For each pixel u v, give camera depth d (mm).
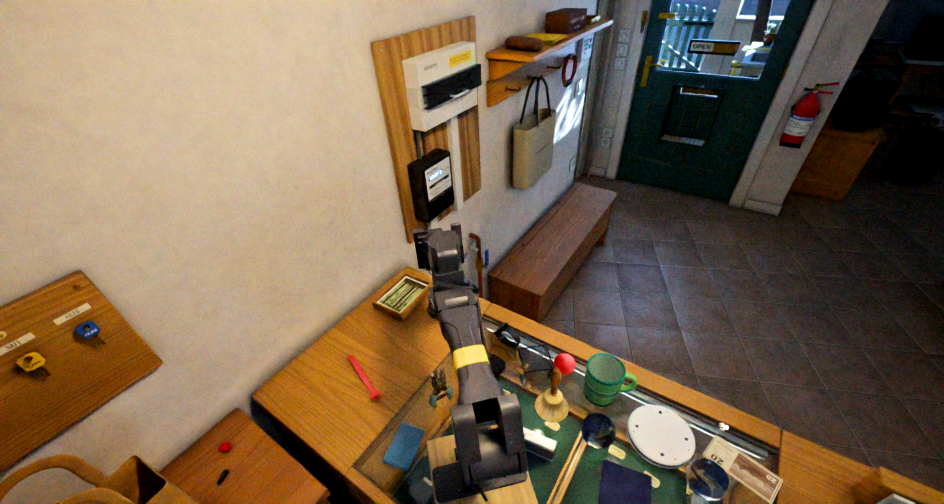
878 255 2714
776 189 3055
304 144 966
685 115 3019
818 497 793
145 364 805
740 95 2864
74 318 684
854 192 3357
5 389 639
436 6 1180
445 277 696
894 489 714
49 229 637
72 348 695
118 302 749
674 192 3513
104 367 746
